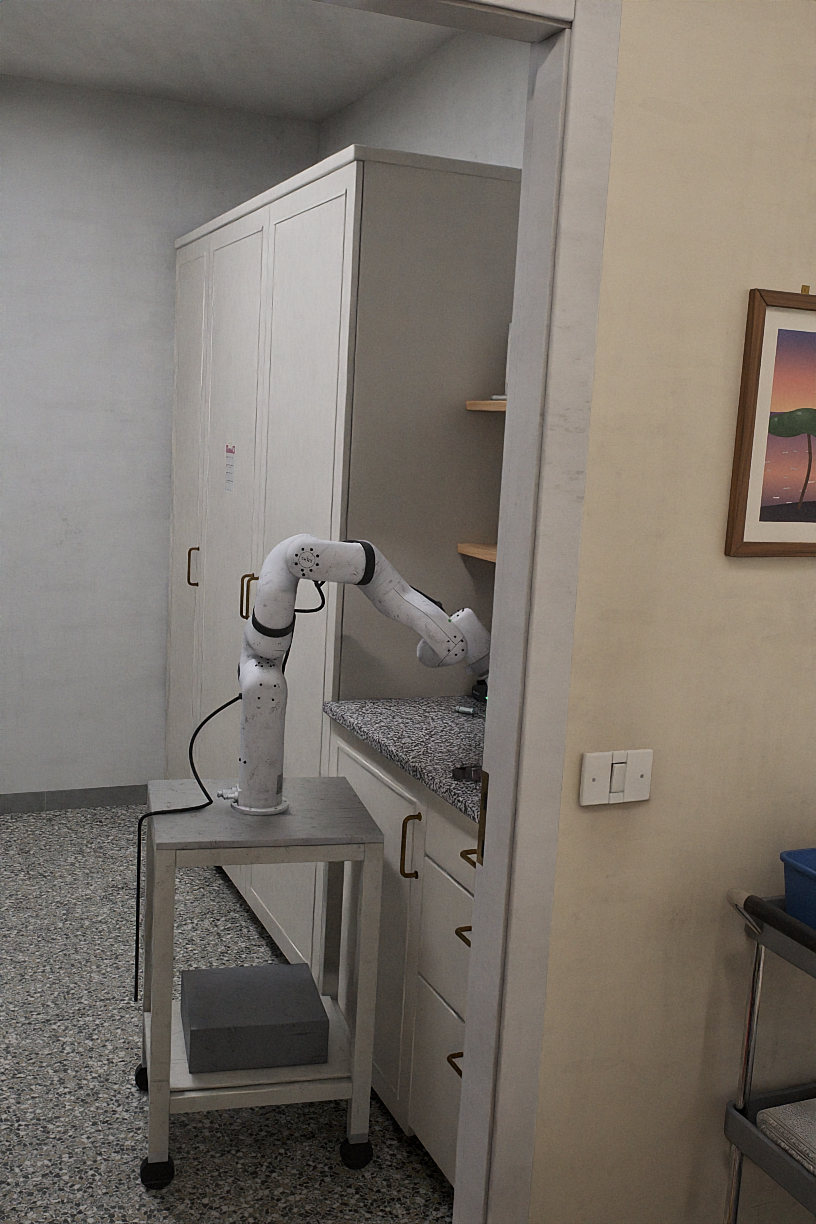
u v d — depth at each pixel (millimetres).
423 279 2925
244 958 3569
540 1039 1780
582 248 1594
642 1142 1904
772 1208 2040
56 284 4470
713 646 1798
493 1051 1766
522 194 1683
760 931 1821
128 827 4630
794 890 1814
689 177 1652
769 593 1822
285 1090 2514
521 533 1670
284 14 3492
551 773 1710
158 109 4508
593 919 1795
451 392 3002
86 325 4535
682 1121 1929
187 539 4444
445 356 2980
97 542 4682
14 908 3835
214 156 4614
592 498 1675
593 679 1725
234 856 2405
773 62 1673
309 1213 2441
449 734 2741
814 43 1694
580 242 1591
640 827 1801
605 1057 1847
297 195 3217
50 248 4442
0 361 4439
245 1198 2477
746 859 1891
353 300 2867
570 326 1606
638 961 1841
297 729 3267
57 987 3331
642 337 1664
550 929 1755
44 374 4505
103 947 3592
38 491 4566
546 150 1595
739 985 1928
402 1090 2619
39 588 4626
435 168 2891
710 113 1648
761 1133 1842
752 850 1893
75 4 3503
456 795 2300
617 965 1826
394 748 2598
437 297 2947
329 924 2875
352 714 2878
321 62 3944
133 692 4834
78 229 4468
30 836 4478
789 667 1861
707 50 1630
